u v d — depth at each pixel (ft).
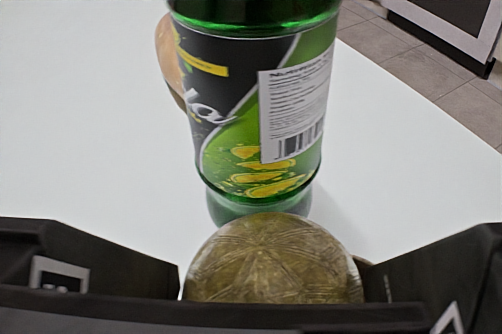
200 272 0.439
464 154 0.921
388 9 6.128
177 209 0.842
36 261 0.187
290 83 0.439
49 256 0.200
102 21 1.435
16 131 1.032
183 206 0.847
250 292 0.394
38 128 1.035
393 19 6.063
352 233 0.788
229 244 0.440
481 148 0.933
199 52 0.422
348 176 0.888
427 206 0.824
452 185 0.859
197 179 0.896
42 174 0.920
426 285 0.263
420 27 5.671
